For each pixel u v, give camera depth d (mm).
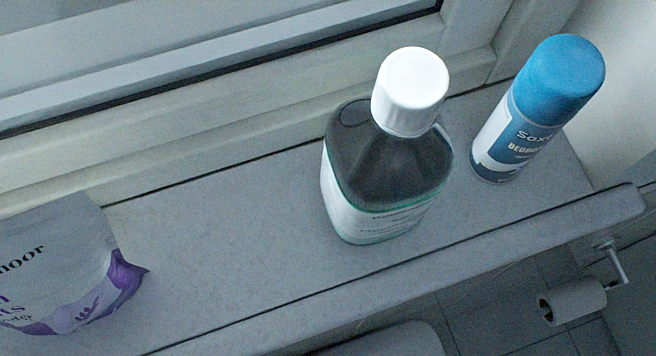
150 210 530
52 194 479
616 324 1694
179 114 456
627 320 1637
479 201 550
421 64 343
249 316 512
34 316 408
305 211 538
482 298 1366
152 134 469
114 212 528
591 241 967
